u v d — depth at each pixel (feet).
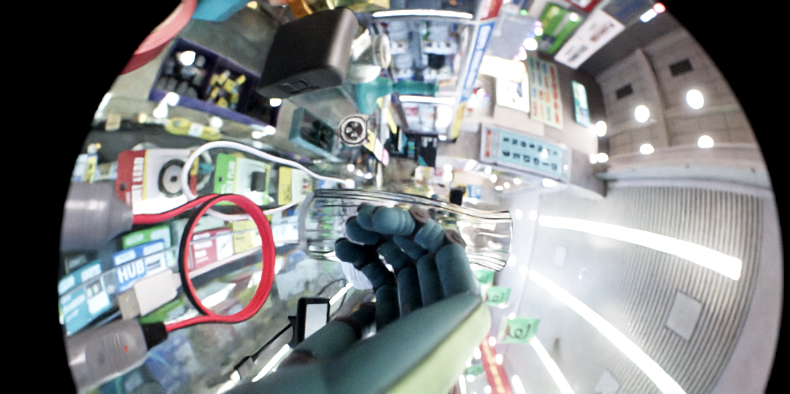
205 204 0.210
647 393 5.215
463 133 10.085
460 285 0.261
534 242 22.067
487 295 25.191
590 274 12.310
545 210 19.490
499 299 25.349
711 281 2.559
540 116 18.691
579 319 13.062
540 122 19.090
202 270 0.243
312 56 0.214
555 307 16.846
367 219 0.316
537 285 20.735
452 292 0.264
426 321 0.168
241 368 0.338
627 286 8.576
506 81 17.527
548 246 18.893
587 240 12.760
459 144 10.319
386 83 0.778
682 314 4.197
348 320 0.359
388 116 1.375
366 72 0.553
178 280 0.183
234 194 0.274
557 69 15.591
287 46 0.192
